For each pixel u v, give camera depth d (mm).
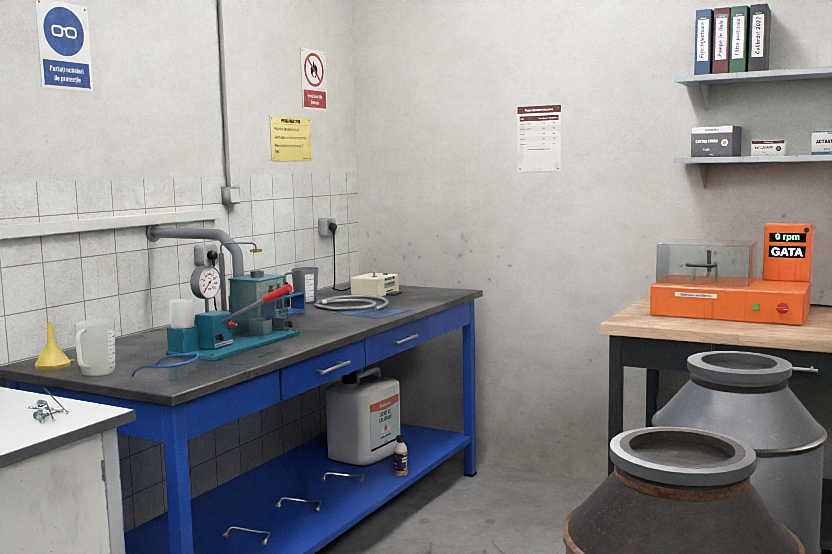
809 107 3302
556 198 3842
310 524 3048
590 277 3814
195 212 3280
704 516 575
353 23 4231
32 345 2695
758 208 3438
